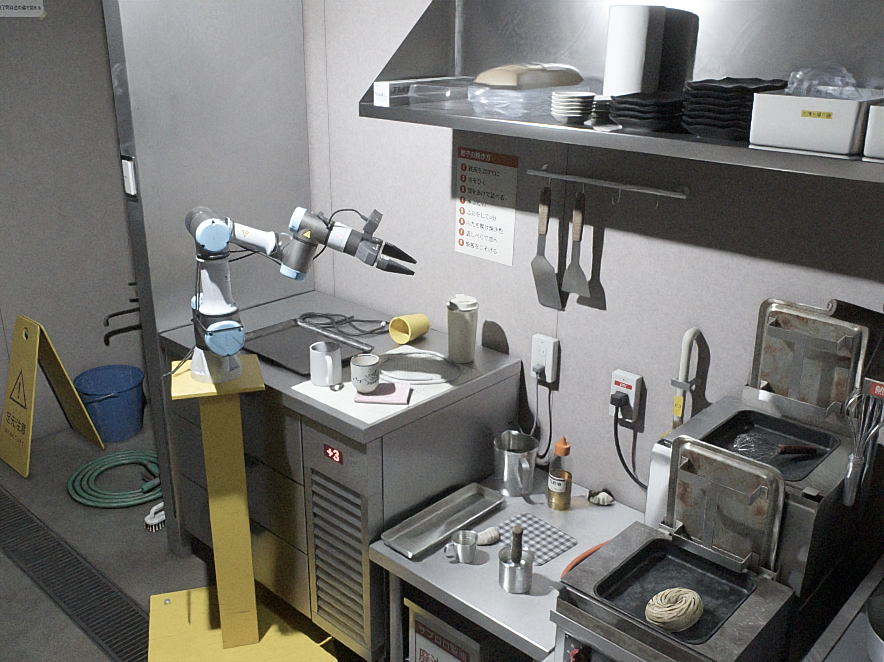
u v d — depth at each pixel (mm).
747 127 1509
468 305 2296
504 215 2308
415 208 2534
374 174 2617
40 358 3481
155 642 2449
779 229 1810
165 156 2434
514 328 2389
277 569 2451
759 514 1599
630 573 1676
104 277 3667
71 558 2842
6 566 2795
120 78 2323
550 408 2374
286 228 2815
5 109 3209
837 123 1381
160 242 2490
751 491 1594
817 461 1768
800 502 1570
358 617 2236
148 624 2543
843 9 1617
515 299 2359
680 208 1952
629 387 2139
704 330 1990
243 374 2184
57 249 3487
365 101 2094
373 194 2643
